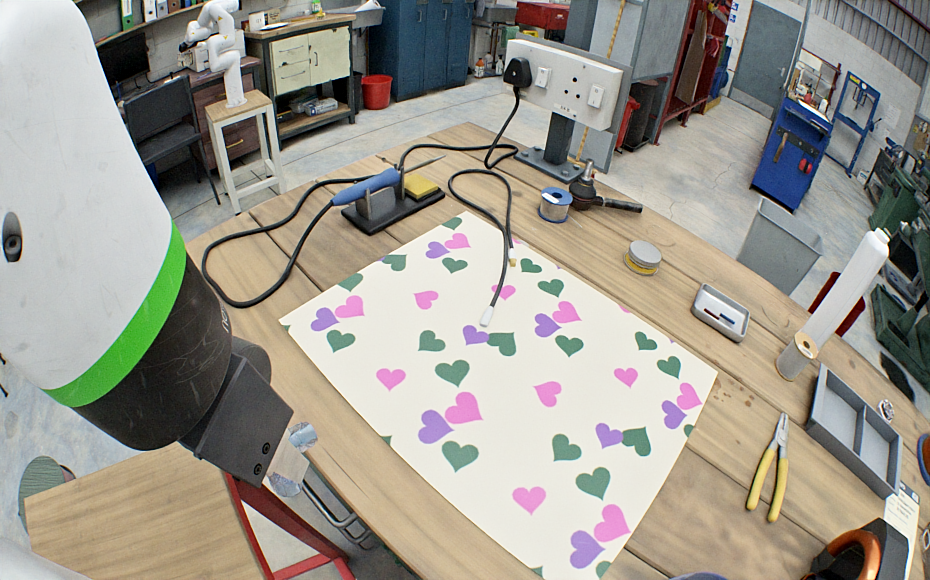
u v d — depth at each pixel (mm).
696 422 430
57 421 995
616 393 457
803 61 3534
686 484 372
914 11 1868
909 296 2095
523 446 404
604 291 585
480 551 322
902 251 2432
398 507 348
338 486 356
